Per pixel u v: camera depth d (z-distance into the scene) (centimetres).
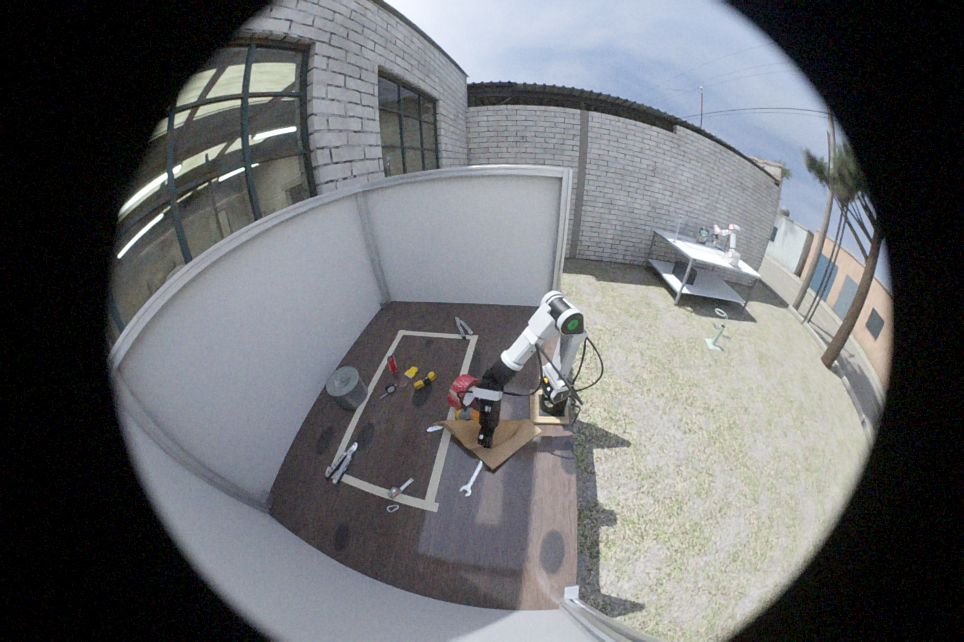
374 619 11.0
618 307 284.5
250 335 45.9
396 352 100.1
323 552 31.2
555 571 35.0
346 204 86.6
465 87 241.0
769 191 216.2
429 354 99.4
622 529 93.6
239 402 38.8
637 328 249.5
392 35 64.2
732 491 85.9
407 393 82.6
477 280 121.6
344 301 96.1
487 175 88.1
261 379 49.5
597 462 134.9
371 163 108.2
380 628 9.1
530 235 103.7
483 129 286.7
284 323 61.1
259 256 46.9
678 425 146.9
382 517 45.7
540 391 81.8
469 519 48.2
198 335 25.8
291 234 59.3
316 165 69.9
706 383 175.5
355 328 105.9
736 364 188.2
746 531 52.1
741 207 269.2
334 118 66.3
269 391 52.4
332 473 52.8
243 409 39.9
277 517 33.9
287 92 35.0
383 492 52.0
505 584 32.8
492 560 38.6
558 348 60.4
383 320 119.6
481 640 11.7
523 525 46.7
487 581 33.5
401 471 58.4
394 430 69.8
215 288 31.4
